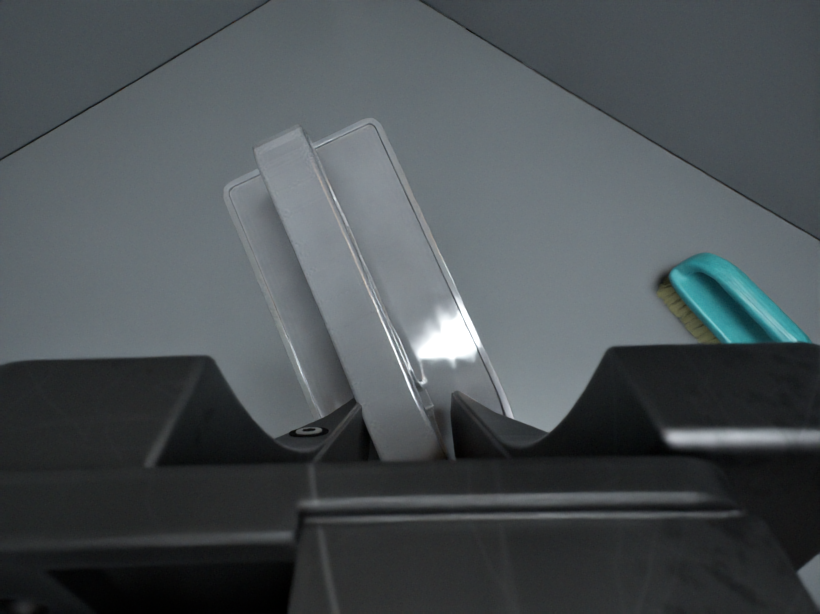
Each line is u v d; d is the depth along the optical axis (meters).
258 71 0.649
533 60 0.650
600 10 0.545
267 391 0.467
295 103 0.626
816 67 0.448
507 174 0.584
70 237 0.536
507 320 0.503
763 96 0.492
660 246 0.544
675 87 0.545
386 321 0.134
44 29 0.530
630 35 0.540
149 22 0.605
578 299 0.514
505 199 0.568
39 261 0.523
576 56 0.602
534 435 0.089
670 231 0.553
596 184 0.579
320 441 0.088
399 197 0.174
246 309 0.503
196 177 0.574
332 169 0.178
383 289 0.172
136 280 0.515
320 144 0.178
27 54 0.532
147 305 0.503
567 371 0.481
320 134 0.605
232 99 0.627
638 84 0.572
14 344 0.483
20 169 0.573
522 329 0.499
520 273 0.527
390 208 0.174
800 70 0.457
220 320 0.497
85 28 0.557
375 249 0.174
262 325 0.496
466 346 0.168
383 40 0.679
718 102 0.524
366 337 0.133
